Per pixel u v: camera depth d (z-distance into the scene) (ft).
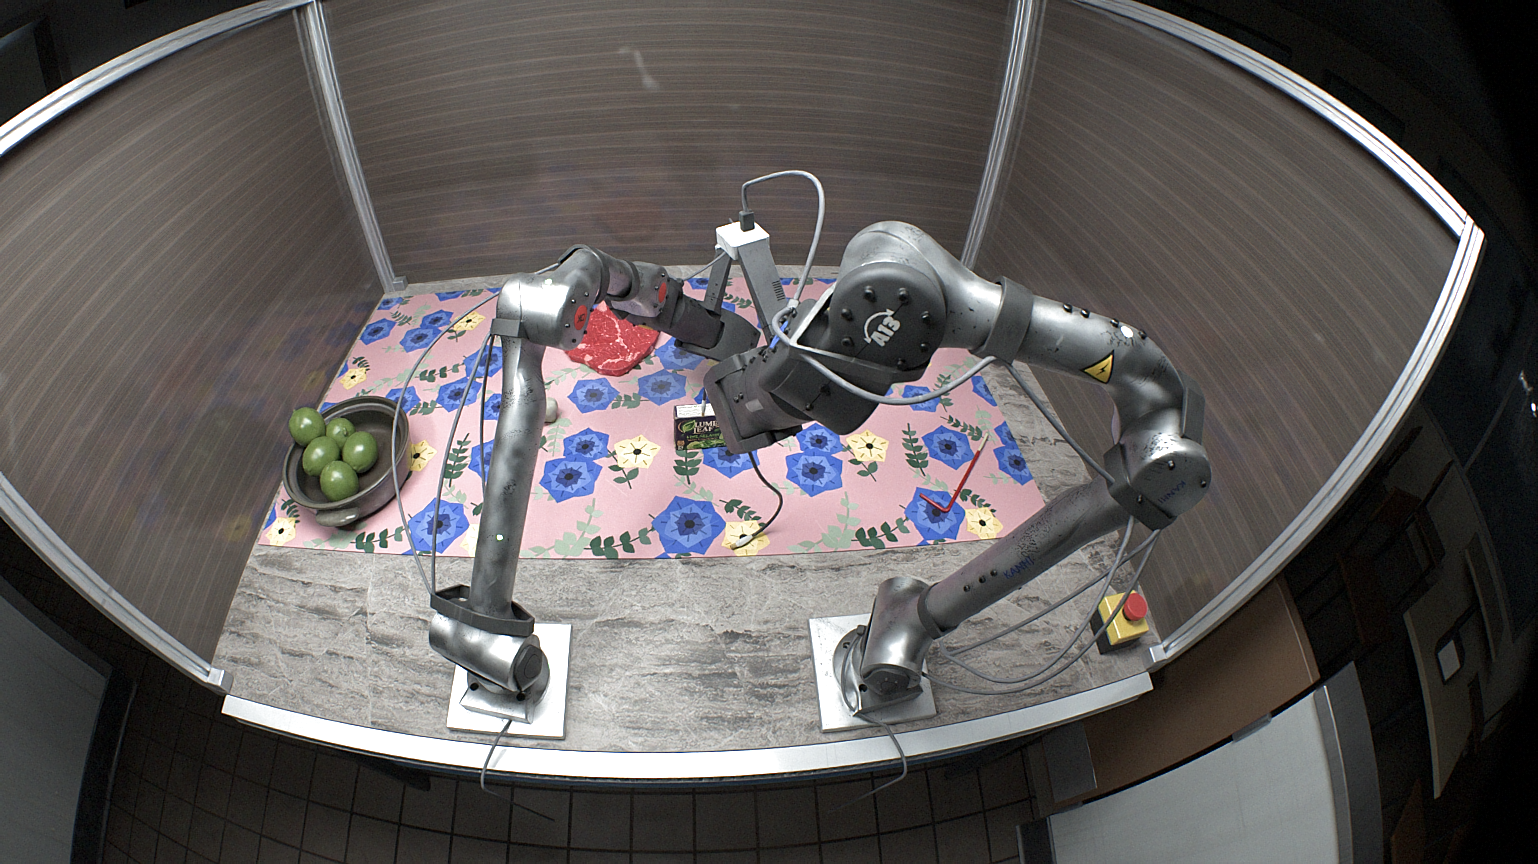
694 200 3.792
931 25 2.736
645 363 3.398
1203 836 1.568
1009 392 3.183
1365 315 0.774
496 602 1.759
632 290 2.139
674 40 2.948
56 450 1.239
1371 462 0.763
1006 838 3.478
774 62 3.039
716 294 2.816
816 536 2.543
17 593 2.726
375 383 3.381
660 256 4.131
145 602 1.676
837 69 3.044
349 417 2.942
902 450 2.876
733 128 3.391
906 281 0.852
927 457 2.836
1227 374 1.604
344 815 3.779
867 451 2.880
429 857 3.621
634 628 2.281
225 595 2.251
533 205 3.792
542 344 1.695
